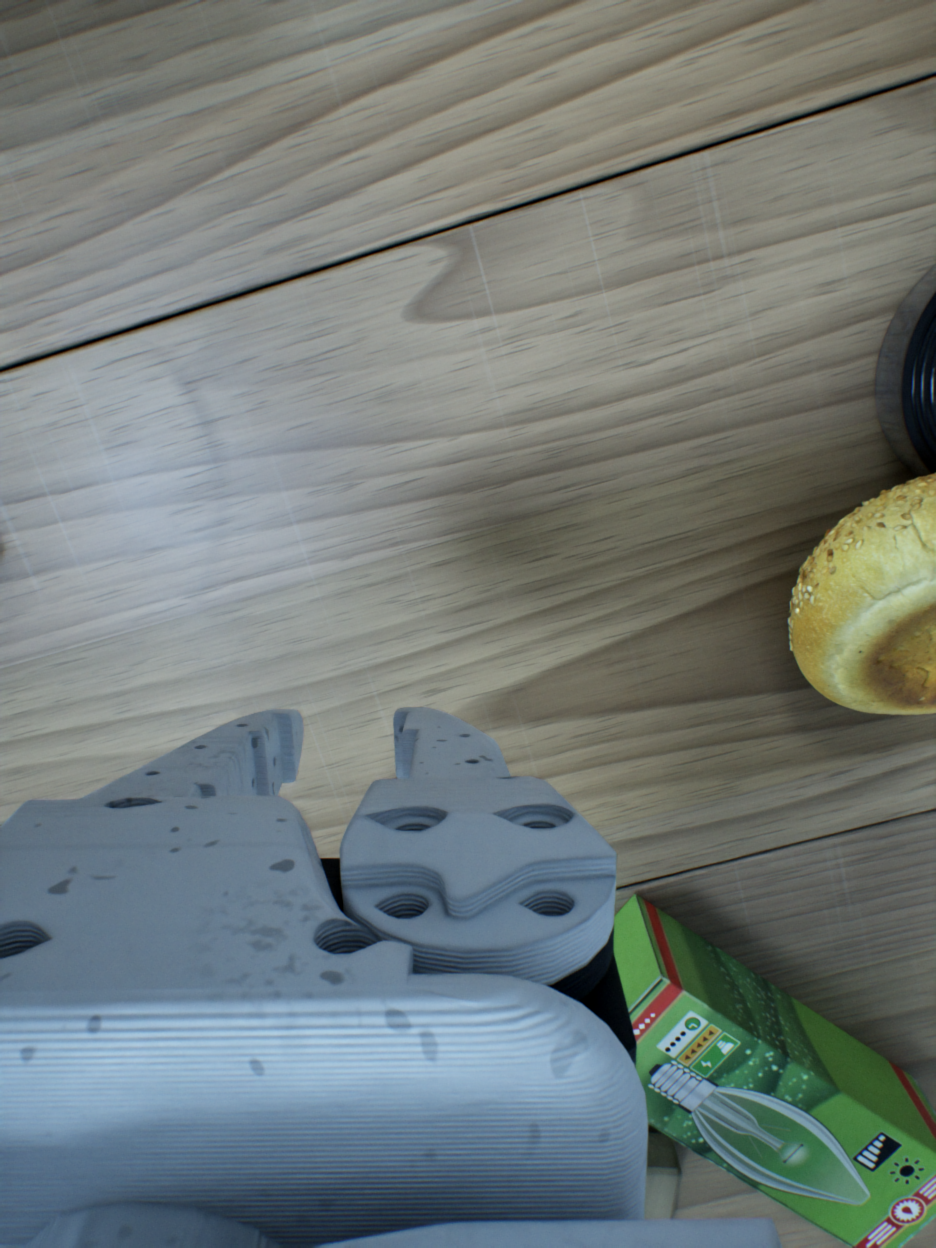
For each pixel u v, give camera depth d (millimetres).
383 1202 52
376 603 235
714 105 201
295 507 228
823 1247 297
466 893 60
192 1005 51
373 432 222
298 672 240
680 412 221
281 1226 53
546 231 209
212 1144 51
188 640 238
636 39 198
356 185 206
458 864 64
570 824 69
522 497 227
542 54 199
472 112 202
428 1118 50
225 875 63
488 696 242
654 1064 231
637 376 218
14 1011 50
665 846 255
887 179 205
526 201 208
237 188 207
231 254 211
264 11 197
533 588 233
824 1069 239
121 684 242
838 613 192
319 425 222
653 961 231
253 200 207
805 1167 240
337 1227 53
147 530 230
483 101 201
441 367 218
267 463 225
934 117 202
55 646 239
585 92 201
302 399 220
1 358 218
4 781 250
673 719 244
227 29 198
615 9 196
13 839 68
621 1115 51
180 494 227
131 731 245
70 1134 51
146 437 223
